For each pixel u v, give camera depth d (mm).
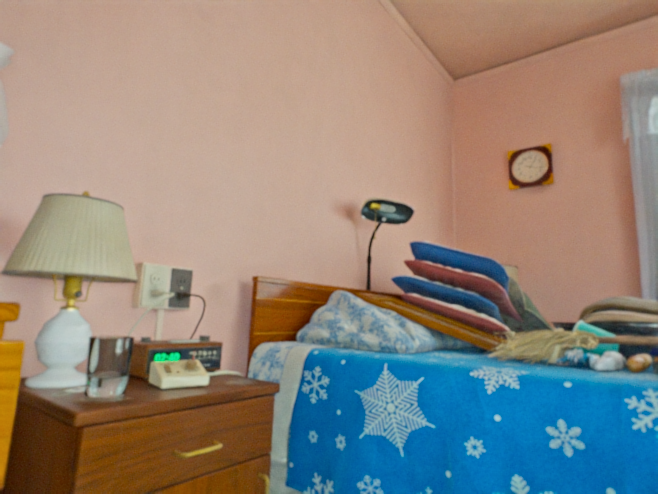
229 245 1406
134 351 961
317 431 1112
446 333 1333
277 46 1671
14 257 794
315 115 1836
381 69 2353
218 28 1437
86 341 851
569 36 2699
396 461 954
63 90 1031
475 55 2932
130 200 1146
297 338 1450
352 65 2111
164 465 724
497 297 1631
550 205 2680
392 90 2441
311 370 1161
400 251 2375
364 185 2118
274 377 1228
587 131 2615
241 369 1408
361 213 1946
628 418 718
